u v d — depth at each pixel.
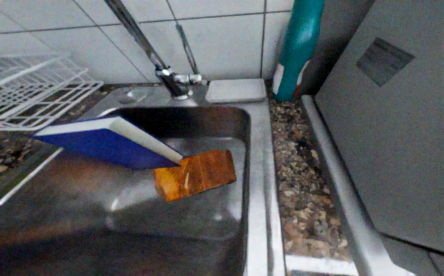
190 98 0.308
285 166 0.187
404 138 0.124
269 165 0.186
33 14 0.235
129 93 0.315
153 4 0.214
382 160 0.145
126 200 0.318
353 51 0.191
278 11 0.216
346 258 0.124
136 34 0.191
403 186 0.125
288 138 0.218
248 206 0.156
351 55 0.195
